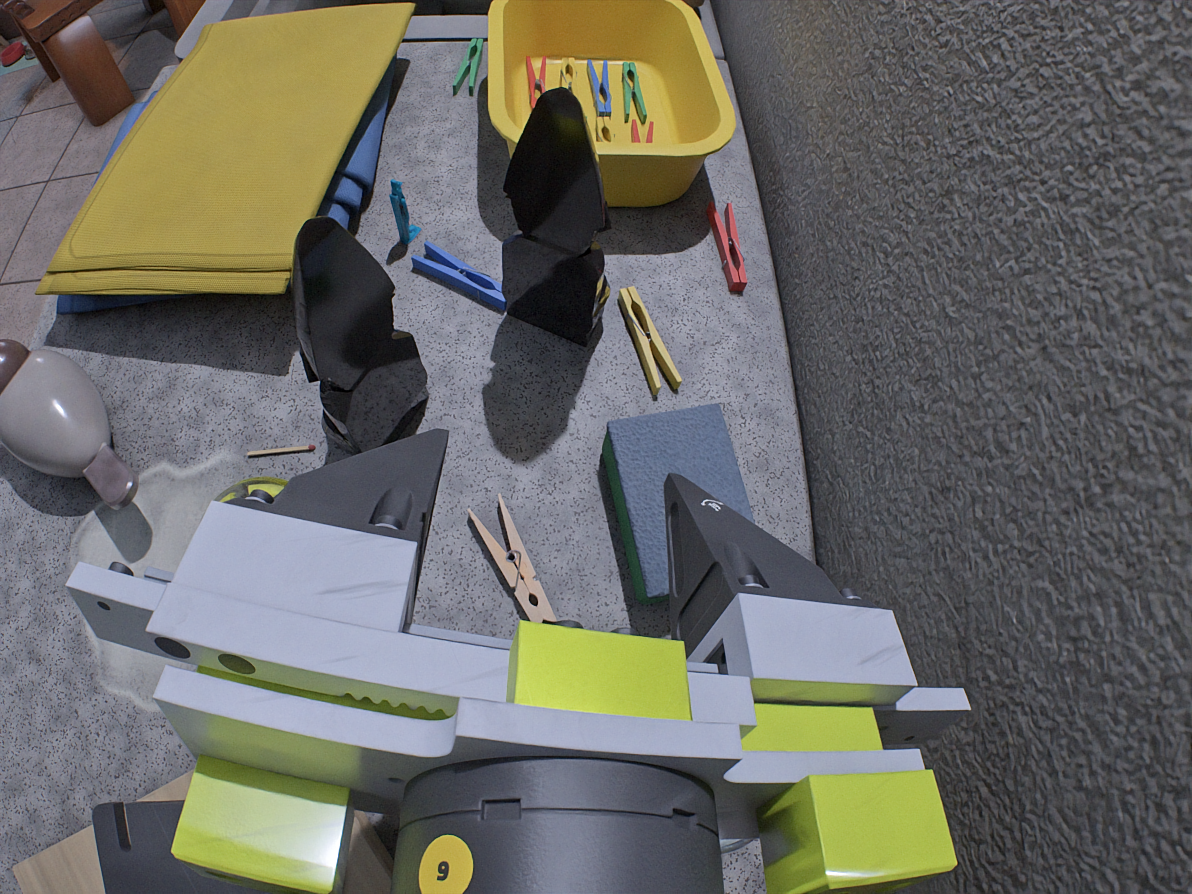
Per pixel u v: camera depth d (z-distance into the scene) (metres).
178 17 1.551
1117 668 0.135
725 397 0.380
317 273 0.203
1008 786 0.173
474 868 0.074
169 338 0.368
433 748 0.088
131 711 0.285
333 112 0.381
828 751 0.103
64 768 0.266
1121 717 0.130
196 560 0.099
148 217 0.347
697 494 0.177
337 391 0.276
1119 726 0.130
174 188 0.357
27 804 0.254
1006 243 0.191
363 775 0.095
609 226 0.289
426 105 0.458
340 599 0.103
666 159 0.374
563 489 0.351
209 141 0.375
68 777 0.265
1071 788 0.143
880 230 0.282
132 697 0.287
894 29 0.246
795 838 0.093
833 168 0.329
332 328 0.231
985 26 0.182
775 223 0.424
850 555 0.312
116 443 0.339
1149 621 0.126
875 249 0.288
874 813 0.091
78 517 0.320
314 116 0.380
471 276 0.391
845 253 0.321
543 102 0.226
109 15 1.829
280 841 0.090
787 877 0.091
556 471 0.355
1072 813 0.140
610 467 0.339
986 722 0.191
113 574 0.101
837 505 0.330
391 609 0.104
